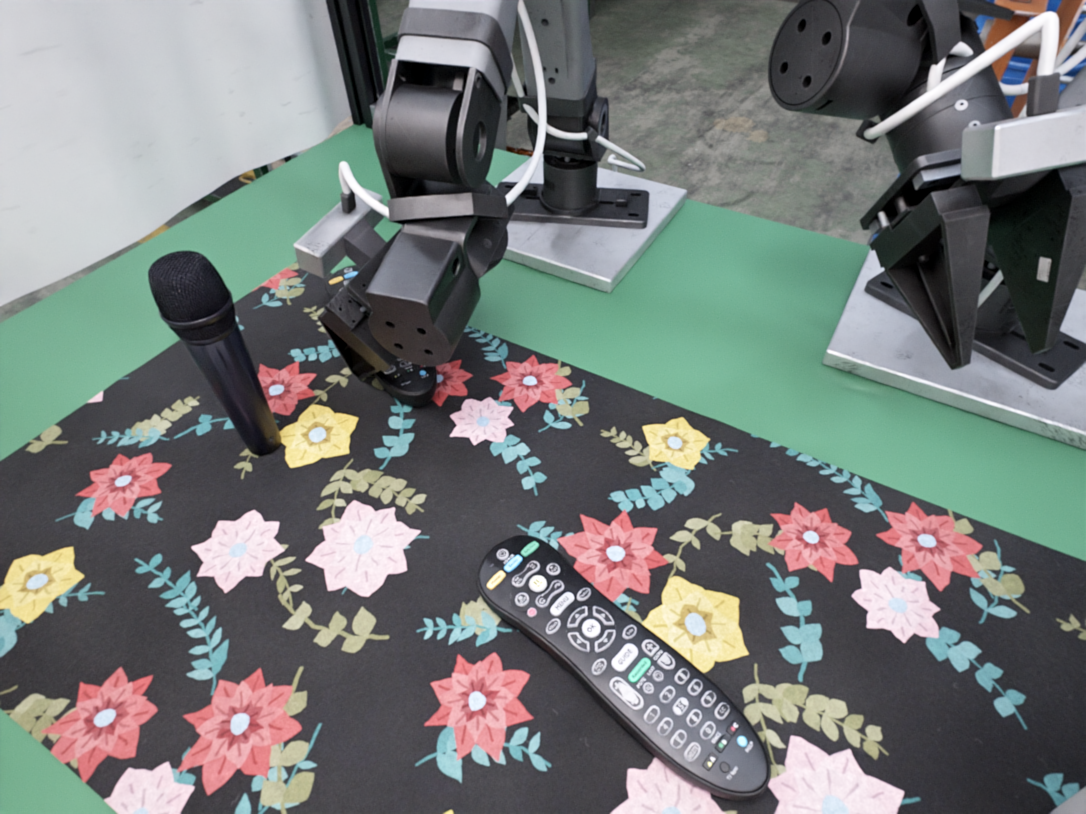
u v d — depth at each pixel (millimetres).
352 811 380
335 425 585
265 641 450
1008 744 401
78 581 483
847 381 620
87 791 393
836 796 382
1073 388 585
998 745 400
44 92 666
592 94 673
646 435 572
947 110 384
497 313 696
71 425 589
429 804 382
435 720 413
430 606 466
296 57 892
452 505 524
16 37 632
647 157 2875
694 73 3518
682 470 544
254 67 857
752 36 3892
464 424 584
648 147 2940
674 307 699
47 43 654
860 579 476
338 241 528
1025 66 1910
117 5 706
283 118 917
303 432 579
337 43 933
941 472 546
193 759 400
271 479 543
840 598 466
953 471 546
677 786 386
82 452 567
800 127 3056
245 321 686
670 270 745
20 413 604
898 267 418
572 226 778
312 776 393
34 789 394
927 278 409
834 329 671
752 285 724
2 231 686
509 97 2743
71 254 745
